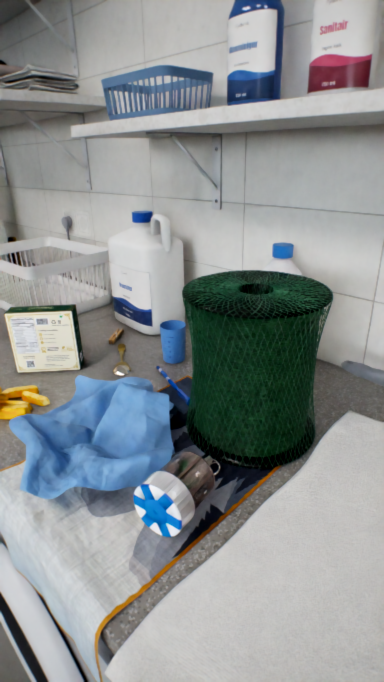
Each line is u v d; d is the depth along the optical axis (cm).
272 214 81.5
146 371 81.5
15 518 48.6
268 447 55.6
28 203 155.1
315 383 75.8
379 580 39.9
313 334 51.9
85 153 118.3
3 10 117.2
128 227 115.9
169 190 99.8
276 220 81.3
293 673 32.8
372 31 48.9
